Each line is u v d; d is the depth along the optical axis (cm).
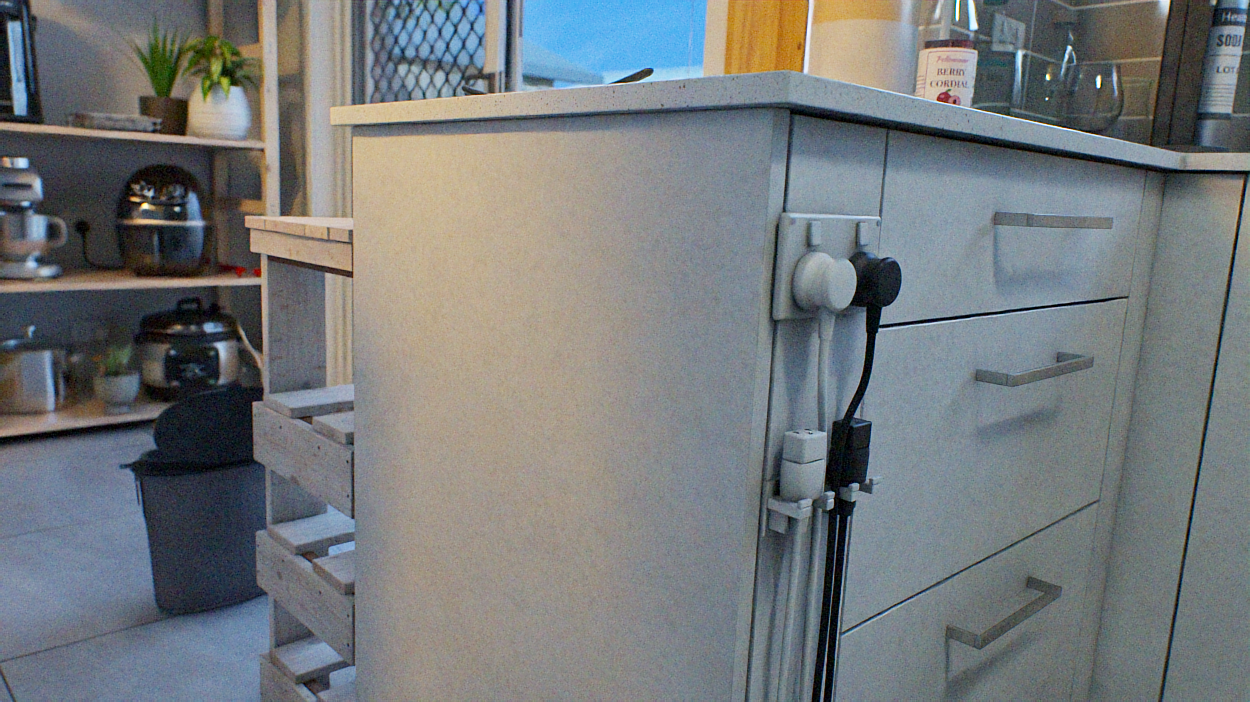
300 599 124.5
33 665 148.0
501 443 85.4
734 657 66.1
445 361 91.4
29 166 273.8
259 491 171.1
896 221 71.4
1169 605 116.7
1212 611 113.2
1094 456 111.3
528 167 78.9
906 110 66.1
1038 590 101.6
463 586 92.6
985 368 86.5
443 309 90.9
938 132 73.3
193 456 159.7
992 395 88.5
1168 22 142.5
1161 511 116.5
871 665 80.3
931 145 73.2
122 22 308.7
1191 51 140.8
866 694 80.5
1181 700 116.6
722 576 66.2
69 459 253.8
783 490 64.2
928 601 86.1
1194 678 115.3
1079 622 117.4
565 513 79.2
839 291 60.8
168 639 158.3
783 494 64.2
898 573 81.0
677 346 67.5
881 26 125.2
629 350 71.4
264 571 133.5
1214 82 142.5
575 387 76.7
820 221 62.9
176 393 298.6
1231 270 109.5
